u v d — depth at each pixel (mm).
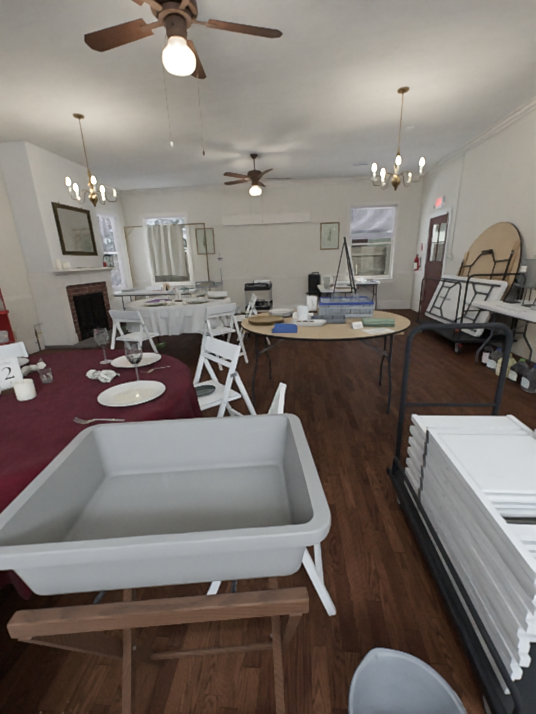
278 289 8321
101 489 773
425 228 7219
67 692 1039
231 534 477
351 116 4189
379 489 1892
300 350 4820
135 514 693
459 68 3190
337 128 4562
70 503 668
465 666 1068
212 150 5274
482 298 4450
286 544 479
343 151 5564
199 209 7882
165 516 685
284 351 4799
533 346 3957
